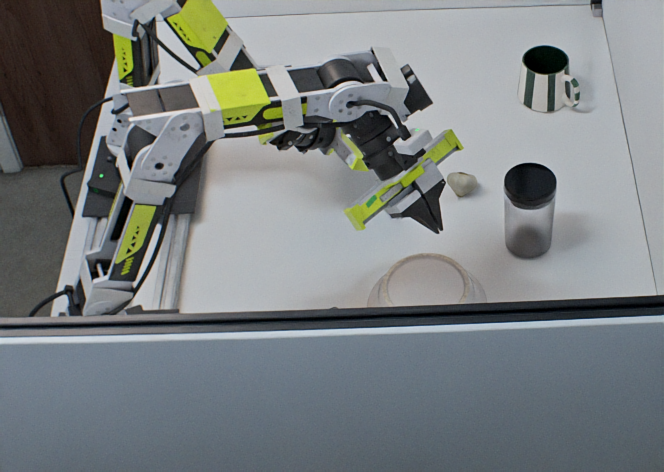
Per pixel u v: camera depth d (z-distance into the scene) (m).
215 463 0.983
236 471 0.994
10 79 2.976
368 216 1.525
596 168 1.969
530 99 2.051
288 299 1.771
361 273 1.808
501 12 2.261
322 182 1.943
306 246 1.845
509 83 2.117
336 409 0.932
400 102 1.495
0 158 3.156
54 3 2.813
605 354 0.898
